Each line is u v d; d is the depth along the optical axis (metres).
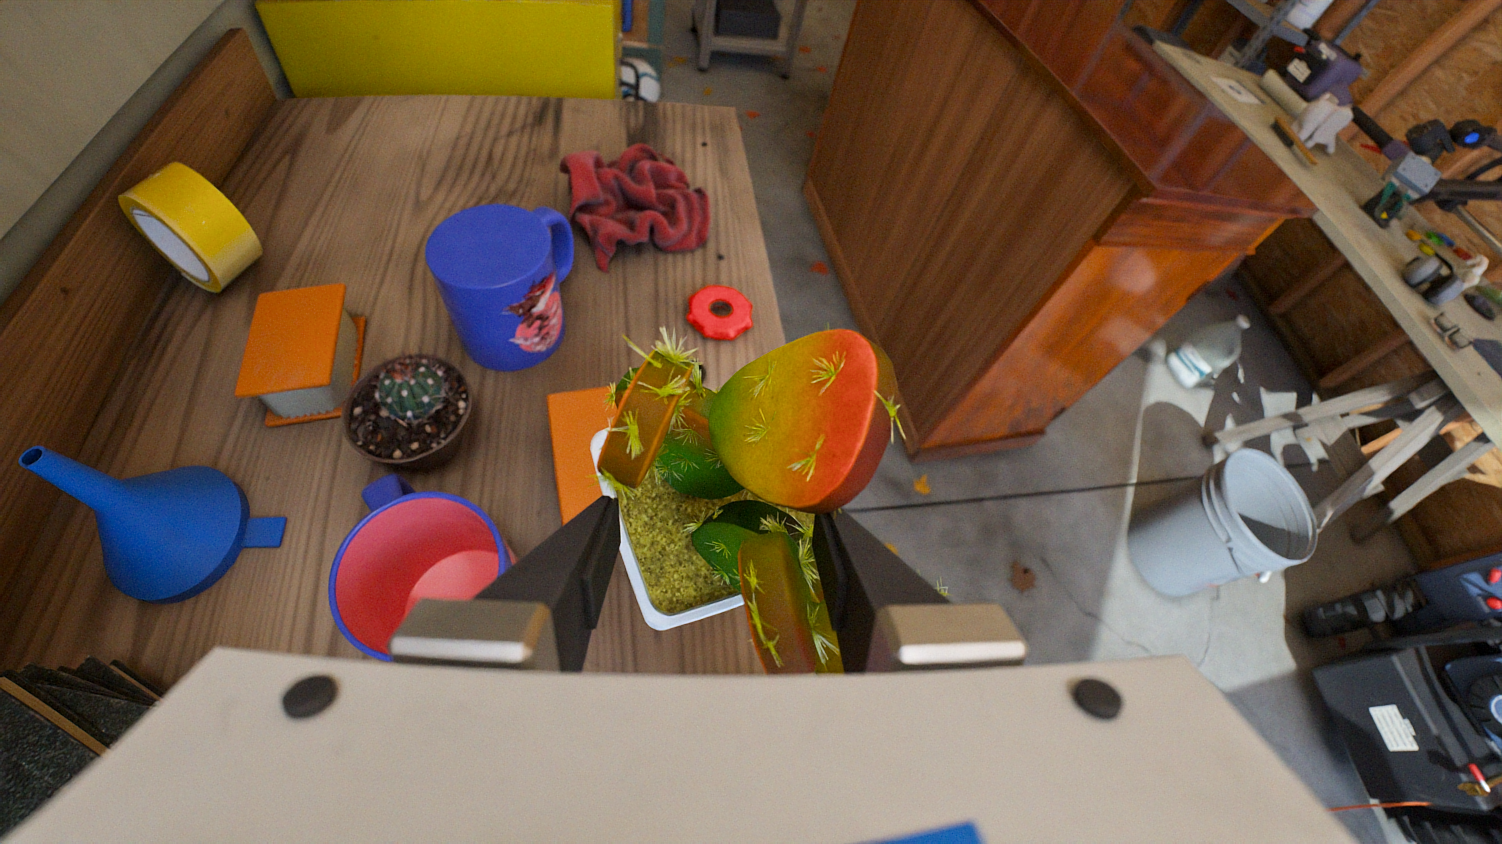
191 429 0.376
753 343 0.512
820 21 2.902
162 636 0.304
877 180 1.499
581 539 0.112
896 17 1.291
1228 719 0.061
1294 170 1.376
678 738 0.059
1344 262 1.928
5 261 0.316
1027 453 1.589
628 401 0.115
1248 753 0.056
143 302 0.410
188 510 0.312
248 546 0.342
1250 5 1.781
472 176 0.566
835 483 0.114
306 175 0.530
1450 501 1.620
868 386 0.115
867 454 0.115
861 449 0.113
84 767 0.191
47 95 0.335
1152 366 1.898
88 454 0.349
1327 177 1.427
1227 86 1.637
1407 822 1.100
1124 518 1.532
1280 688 1.331
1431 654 1.095
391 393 0.350
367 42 0.616
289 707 0.055
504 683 0.064
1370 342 1.870
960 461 1.531
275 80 0.610
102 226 0.364
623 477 0.121
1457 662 1.020
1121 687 0.066
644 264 0.539
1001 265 1.072
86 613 0.299
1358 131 1.826
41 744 0.191
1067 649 1.300
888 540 1.373
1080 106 0.814
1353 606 1.252
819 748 0.058
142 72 0.410
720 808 0.051
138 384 0.384
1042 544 1.441
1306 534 1.186
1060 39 0.962
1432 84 1.585
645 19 2.129
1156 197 0.730
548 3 0.623
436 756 0.054
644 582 0.206
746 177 0.639
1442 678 1.064
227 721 0.053
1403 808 1.132
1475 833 0.991
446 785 0.051
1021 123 0.962
